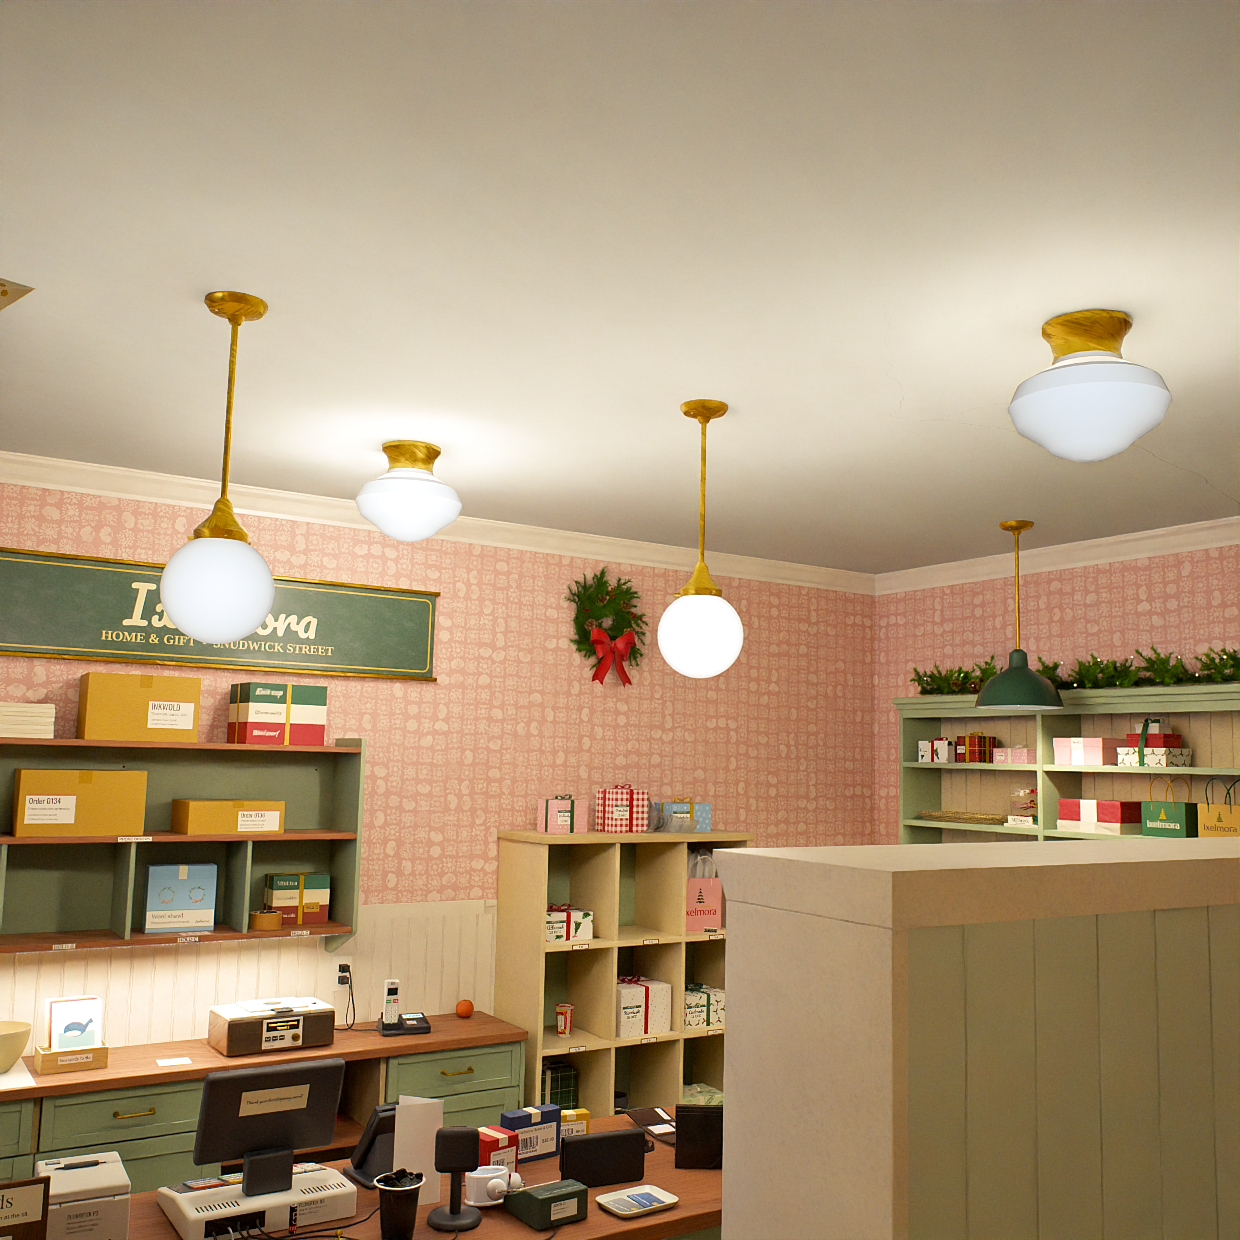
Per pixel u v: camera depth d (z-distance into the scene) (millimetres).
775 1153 1042
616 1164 2574
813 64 1530
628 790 4532
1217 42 1463
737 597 5211
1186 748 4271
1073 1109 1051
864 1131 956
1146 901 1127
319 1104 2383
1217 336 2444
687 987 4651
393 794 4289
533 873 4257
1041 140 1701
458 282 2261
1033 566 4889
